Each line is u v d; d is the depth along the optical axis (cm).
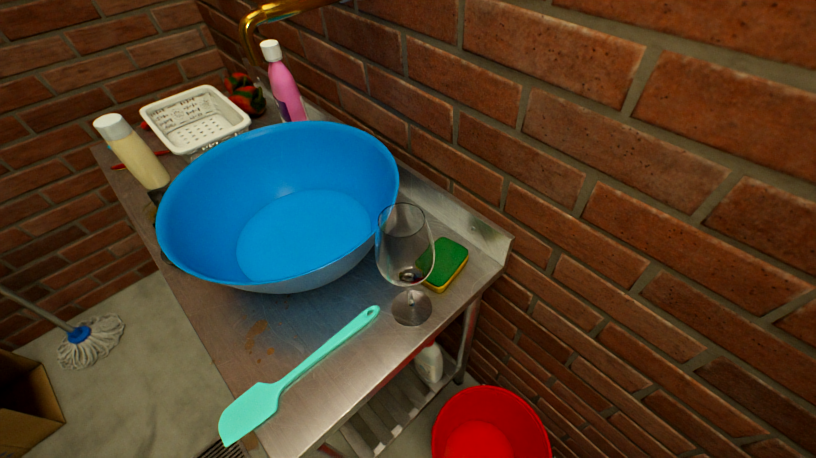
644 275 44.5
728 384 44.3
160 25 108.1
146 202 77.0
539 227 53.2
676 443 58.7
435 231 69.6
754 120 27.9
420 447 108.0
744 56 26.4
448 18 43.9
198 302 60.6
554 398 83.1
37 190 110.0
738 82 27.3
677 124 32.0
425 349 87.9
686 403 51.6
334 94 77.6
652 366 52.4
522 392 95.5
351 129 69.9
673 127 32.4
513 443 105.4
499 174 53.5
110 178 82.5
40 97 98.9
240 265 65.1
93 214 124.3
